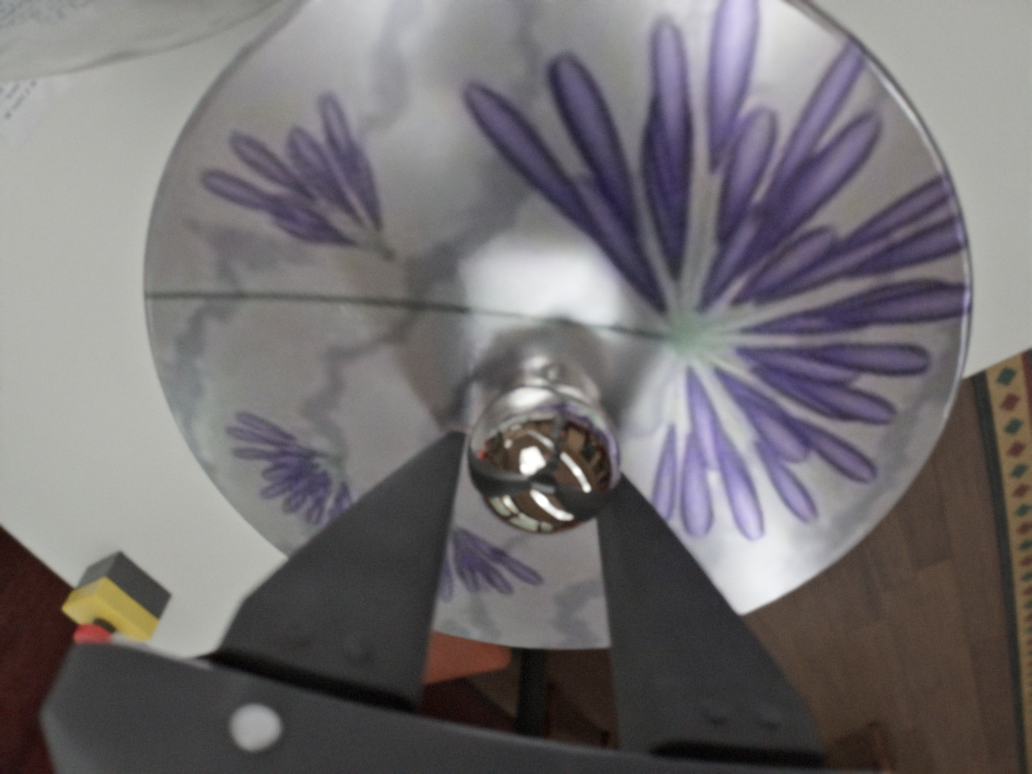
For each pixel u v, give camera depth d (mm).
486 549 203
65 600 1229
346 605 102
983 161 304
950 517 1670
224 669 90
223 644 90
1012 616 1907
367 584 108
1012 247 328
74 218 373
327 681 90
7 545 1162
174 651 664
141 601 561
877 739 2291
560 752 82
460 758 78
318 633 96
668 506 186
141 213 369
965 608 1899
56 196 365
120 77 320
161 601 580
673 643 112
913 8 267
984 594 1855
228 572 562
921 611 1917
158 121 335
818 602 1912
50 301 411
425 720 84
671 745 93
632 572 131
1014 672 2107
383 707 92
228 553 546
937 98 290
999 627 1953
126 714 71
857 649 2051
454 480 147
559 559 203
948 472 1578
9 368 451
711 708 98
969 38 270
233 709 76
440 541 126
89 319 417
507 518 145
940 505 1647
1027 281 339
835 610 1931
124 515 535
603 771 81
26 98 328
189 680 78
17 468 518
